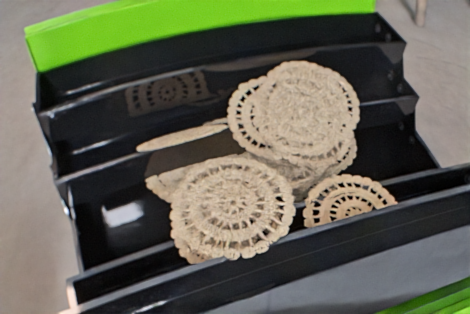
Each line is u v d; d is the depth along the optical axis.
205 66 0.443
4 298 0.504
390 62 0.559
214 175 0.375
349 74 0.588
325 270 0.419
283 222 0.372
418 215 0.453
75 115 0.409
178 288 0.367
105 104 0.419
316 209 0.478
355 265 0.427
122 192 0.518
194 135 0.448
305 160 0.496
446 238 0.462
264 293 0.398
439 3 1.029
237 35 0.509
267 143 0.490
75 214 0.481
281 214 0.455
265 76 0.496
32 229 0.551
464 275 0.386
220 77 0.466
